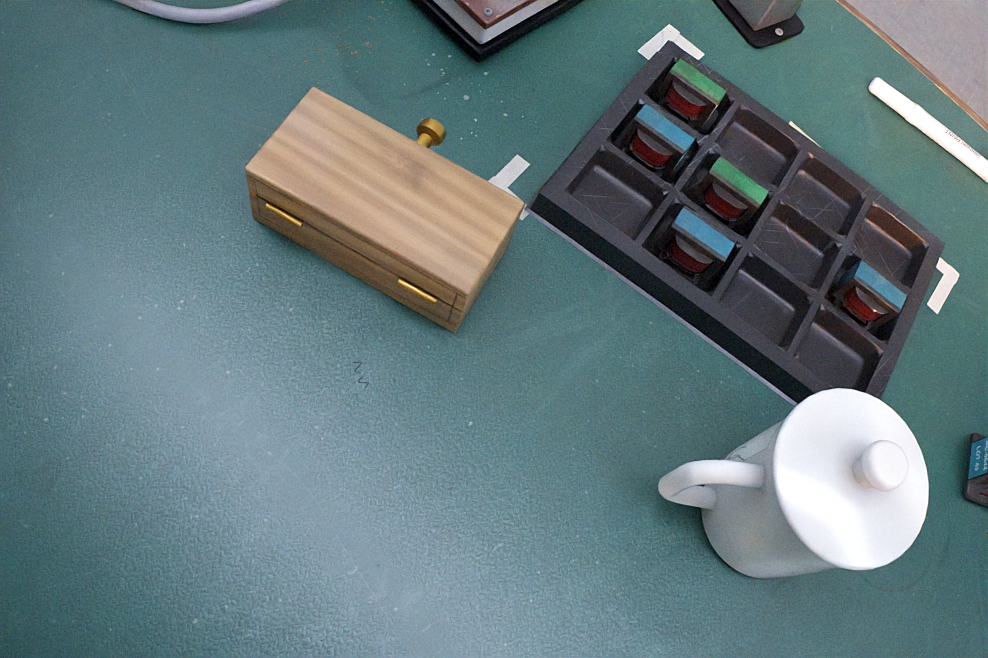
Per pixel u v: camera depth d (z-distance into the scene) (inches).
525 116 19.96
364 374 16.77
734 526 15.49
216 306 16.66
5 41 17.96
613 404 17.61
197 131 18.06
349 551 15.41
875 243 20.62
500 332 17.71
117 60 18.35
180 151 17.79
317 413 16.28
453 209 16.21
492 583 15.72
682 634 16.05
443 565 15.67
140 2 18.70
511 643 15.36
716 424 17.92
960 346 20.14
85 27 18.53
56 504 14.54
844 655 16.50
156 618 14.21
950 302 20.61
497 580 15.76
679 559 16.62
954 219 21.76
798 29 23.02
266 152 15.87
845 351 19.18
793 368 17.97
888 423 14.31
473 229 16.13
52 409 15.18
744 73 22.04
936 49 69.02
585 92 20.62
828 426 13.97
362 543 15.52
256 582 14.84
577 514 16.56
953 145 22.33
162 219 17.11
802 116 21.90
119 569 14.38
